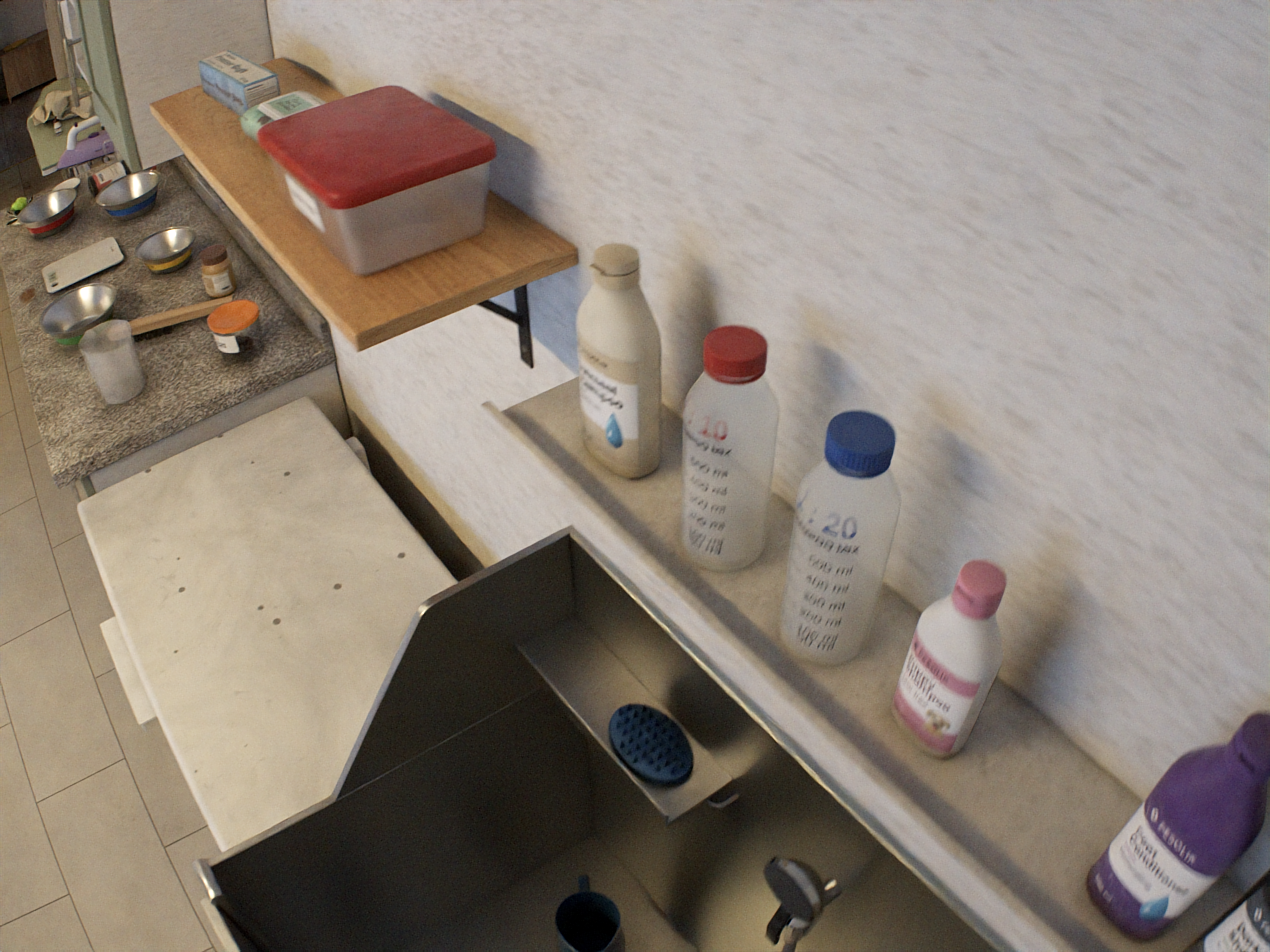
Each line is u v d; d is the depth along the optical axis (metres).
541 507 1.352
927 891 0.820
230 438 1.815
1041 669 0.676
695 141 0.749
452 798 1.311
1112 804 0.629
